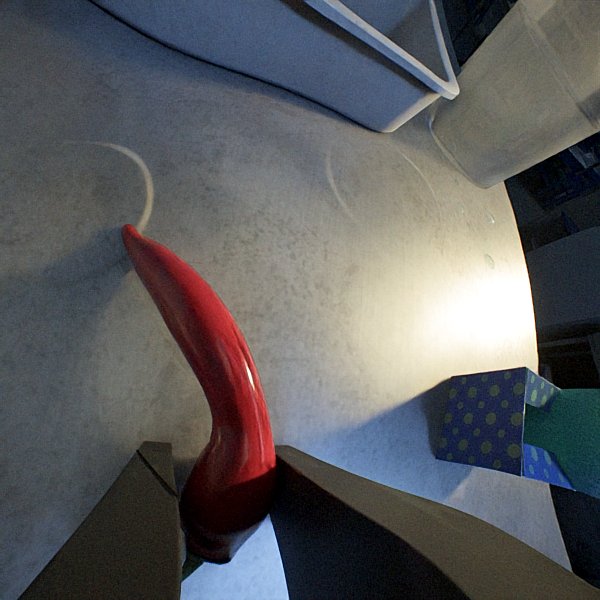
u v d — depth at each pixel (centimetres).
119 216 7.5
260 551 6.5
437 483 9.6
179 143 9.0
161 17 8.8
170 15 8.7
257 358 8.2
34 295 5.9
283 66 10.4
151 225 7.9
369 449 8.8
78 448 5.5
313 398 8.6
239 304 8.4
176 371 7.2
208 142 9.5
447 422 10.3
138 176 8.1
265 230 9.4
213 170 9.3
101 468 5.6
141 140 8.4
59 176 6.9
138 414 6.5
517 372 8.2
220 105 10.2
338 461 8.3
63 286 6.4
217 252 8.6
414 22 14.6
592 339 122.8
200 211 8.7
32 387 5.4
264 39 9.1
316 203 10.7
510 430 7.5
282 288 9.1
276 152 10.6
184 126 9.3
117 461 5.8
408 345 10.7
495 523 10.4
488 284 14.6
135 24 9.2
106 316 6.8
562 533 142.1
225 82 10.8
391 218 12.2
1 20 7.4
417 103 10.9
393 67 9.3
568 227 157.5
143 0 8.4
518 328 15.3
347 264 10.4
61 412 5.6
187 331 5.4
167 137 8.9
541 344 149.5
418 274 11.9
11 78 7.1
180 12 8.5
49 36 7.9
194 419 7.0
